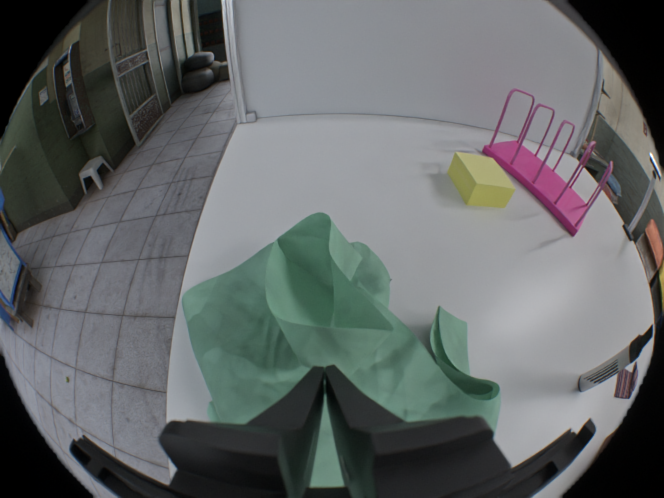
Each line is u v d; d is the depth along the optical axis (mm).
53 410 488
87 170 1613
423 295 223
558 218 301
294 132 414
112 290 1152
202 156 2030
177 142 2259
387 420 59
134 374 875
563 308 204
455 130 466
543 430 122
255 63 366
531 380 160
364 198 304
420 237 267
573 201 319
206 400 157
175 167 1938
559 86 356
